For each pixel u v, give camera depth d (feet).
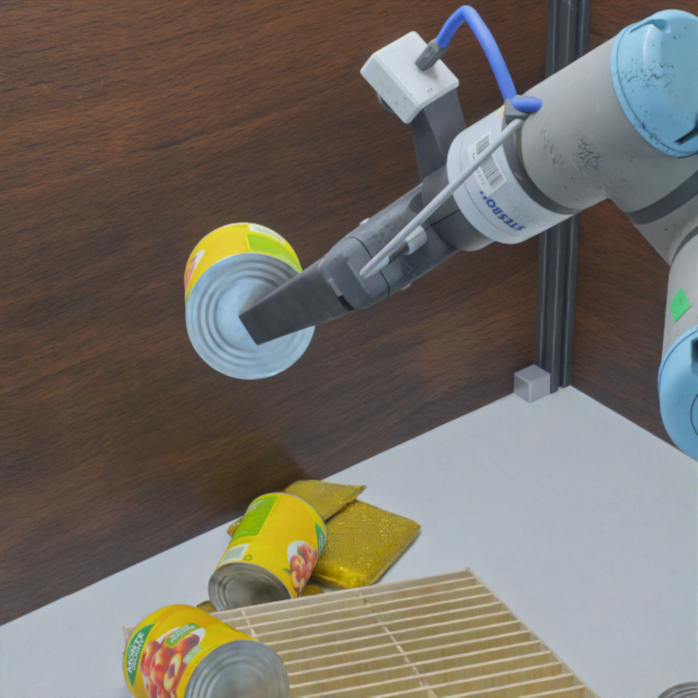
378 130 4.672
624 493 5.035
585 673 4.329
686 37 2.256
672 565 4.718
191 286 3.033
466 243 2.623
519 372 5.509
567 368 5.533
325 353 4.915
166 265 4.396
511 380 5.526
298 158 4.529
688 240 2.316
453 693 3.582
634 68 2.221
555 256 5.265
